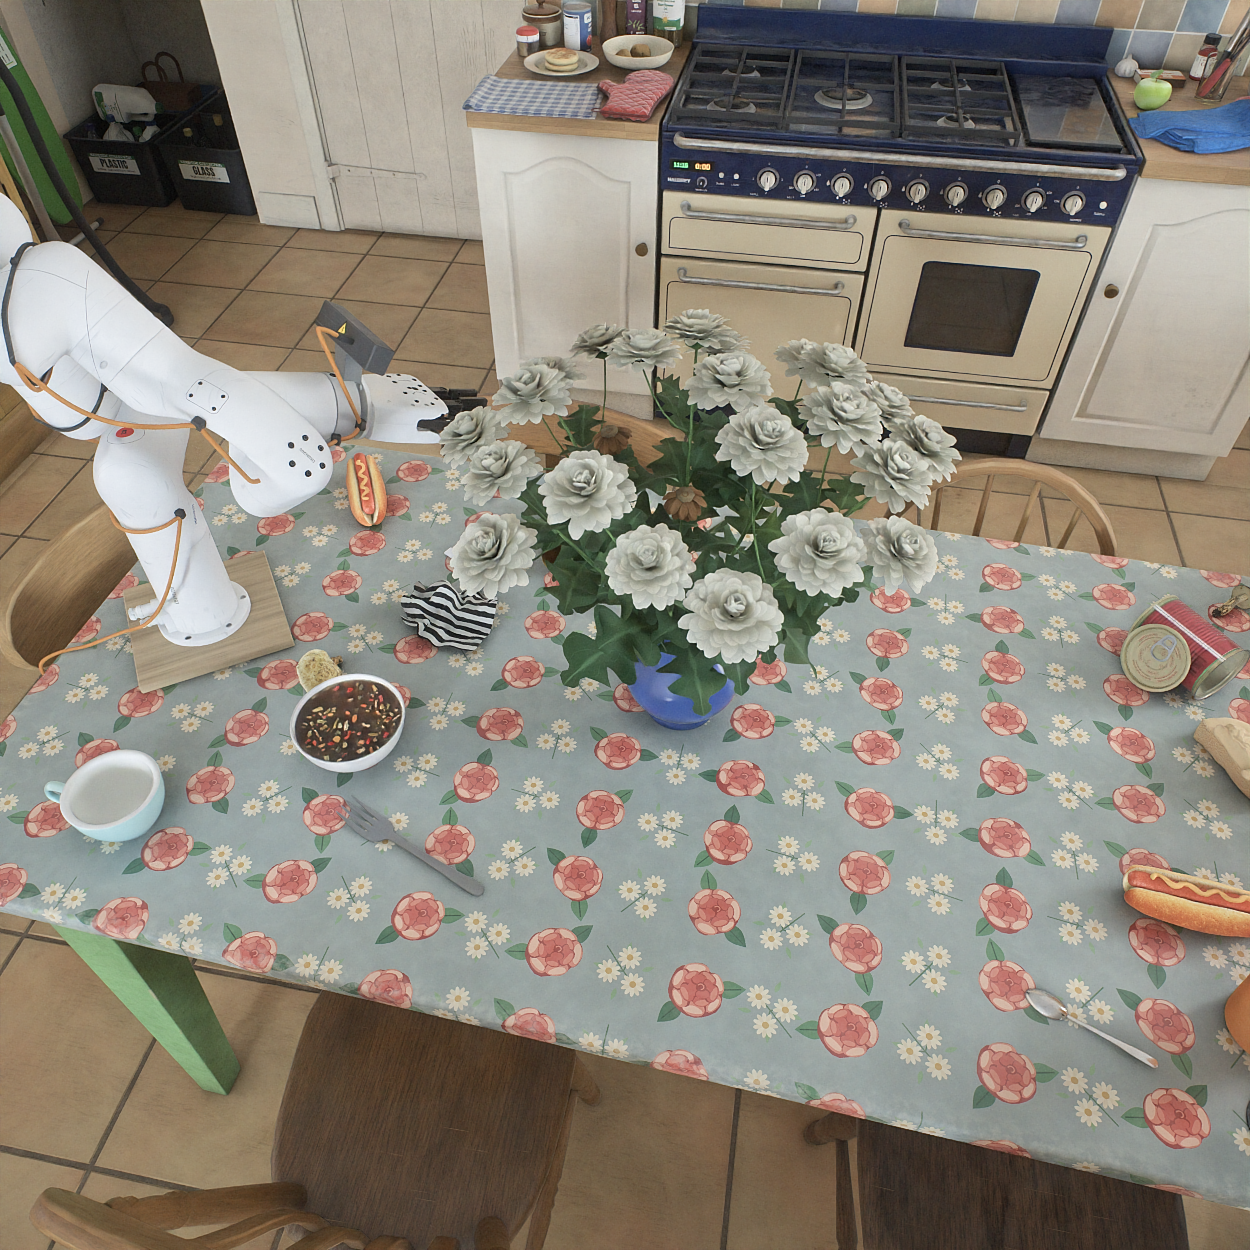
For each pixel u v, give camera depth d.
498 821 1.179
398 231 3.887
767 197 2.430
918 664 1.353
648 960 1.061
